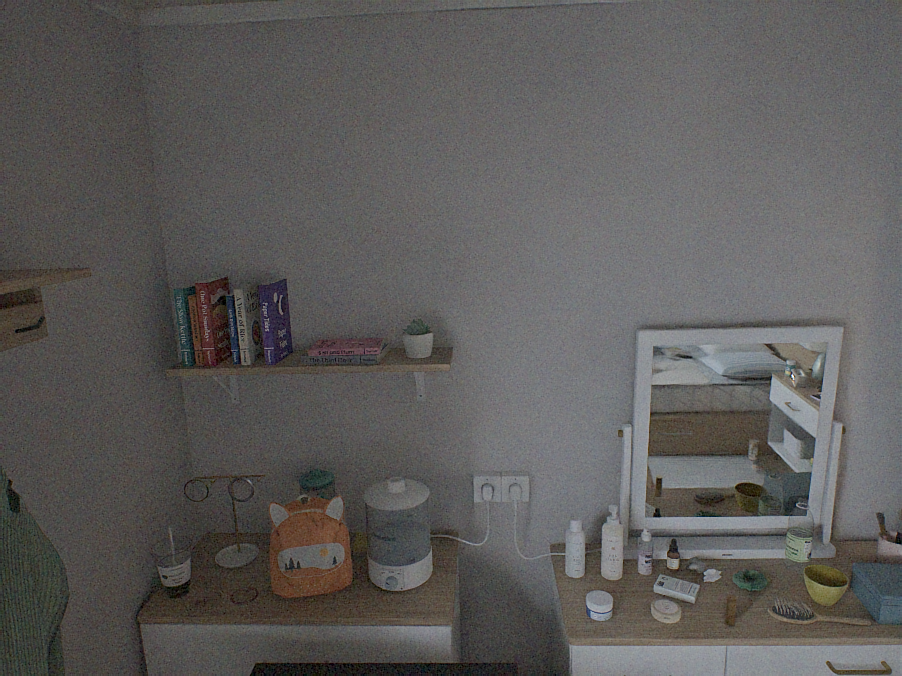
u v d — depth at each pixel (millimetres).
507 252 1756
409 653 1553
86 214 1446
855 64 1608
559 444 1870
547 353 1812
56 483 1324
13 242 1215
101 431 1486
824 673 1496
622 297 1767
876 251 1706
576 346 1804
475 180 1718
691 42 1616
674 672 1515
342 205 1750
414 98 1680
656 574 1742
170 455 1811
